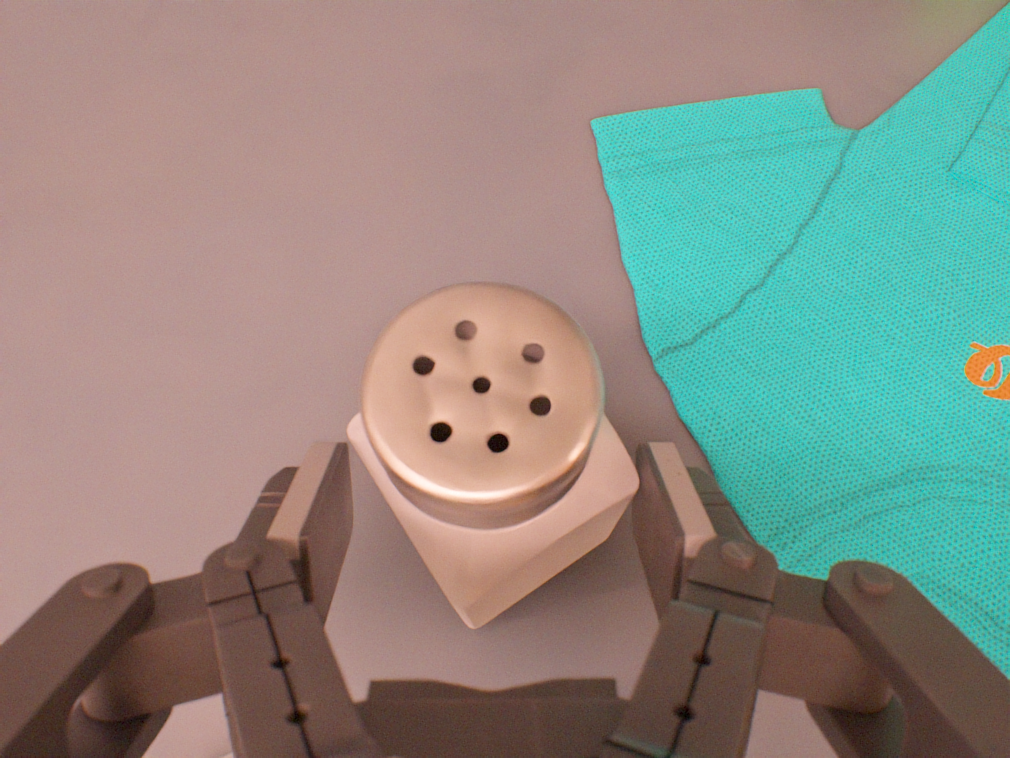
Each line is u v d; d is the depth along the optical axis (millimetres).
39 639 102
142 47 276
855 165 254
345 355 232
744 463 217
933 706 94
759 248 242
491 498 119
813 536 210
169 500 215
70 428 223
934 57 275
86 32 278
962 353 229
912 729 98
